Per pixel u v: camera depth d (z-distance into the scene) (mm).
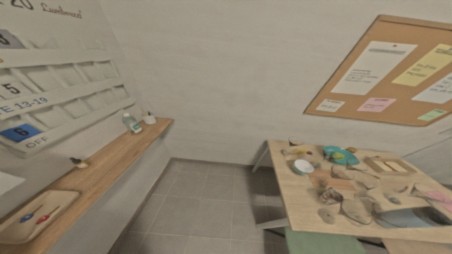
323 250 688
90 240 678
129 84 739
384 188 798
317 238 730
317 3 483
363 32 540
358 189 771
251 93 799
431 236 592
